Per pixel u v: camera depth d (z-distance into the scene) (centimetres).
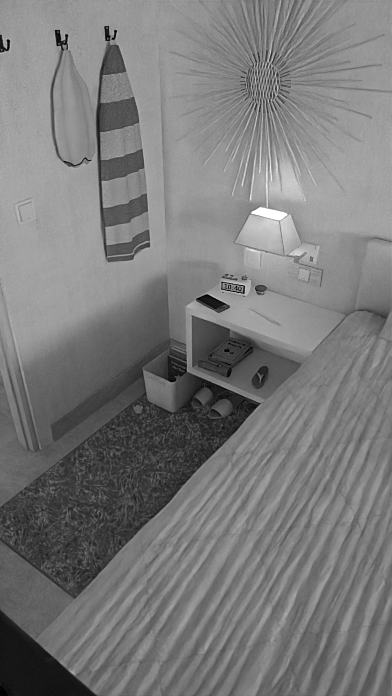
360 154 192.1
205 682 97.7
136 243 241.9
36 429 236.7
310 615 108.1
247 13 190.7
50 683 25.2
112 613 108.2
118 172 218.1
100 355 256.1
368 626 106.1
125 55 207.2
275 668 99.6
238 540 123.5
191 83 219.1
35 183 193.0
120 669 99.6
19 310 206.5
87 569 192.6
